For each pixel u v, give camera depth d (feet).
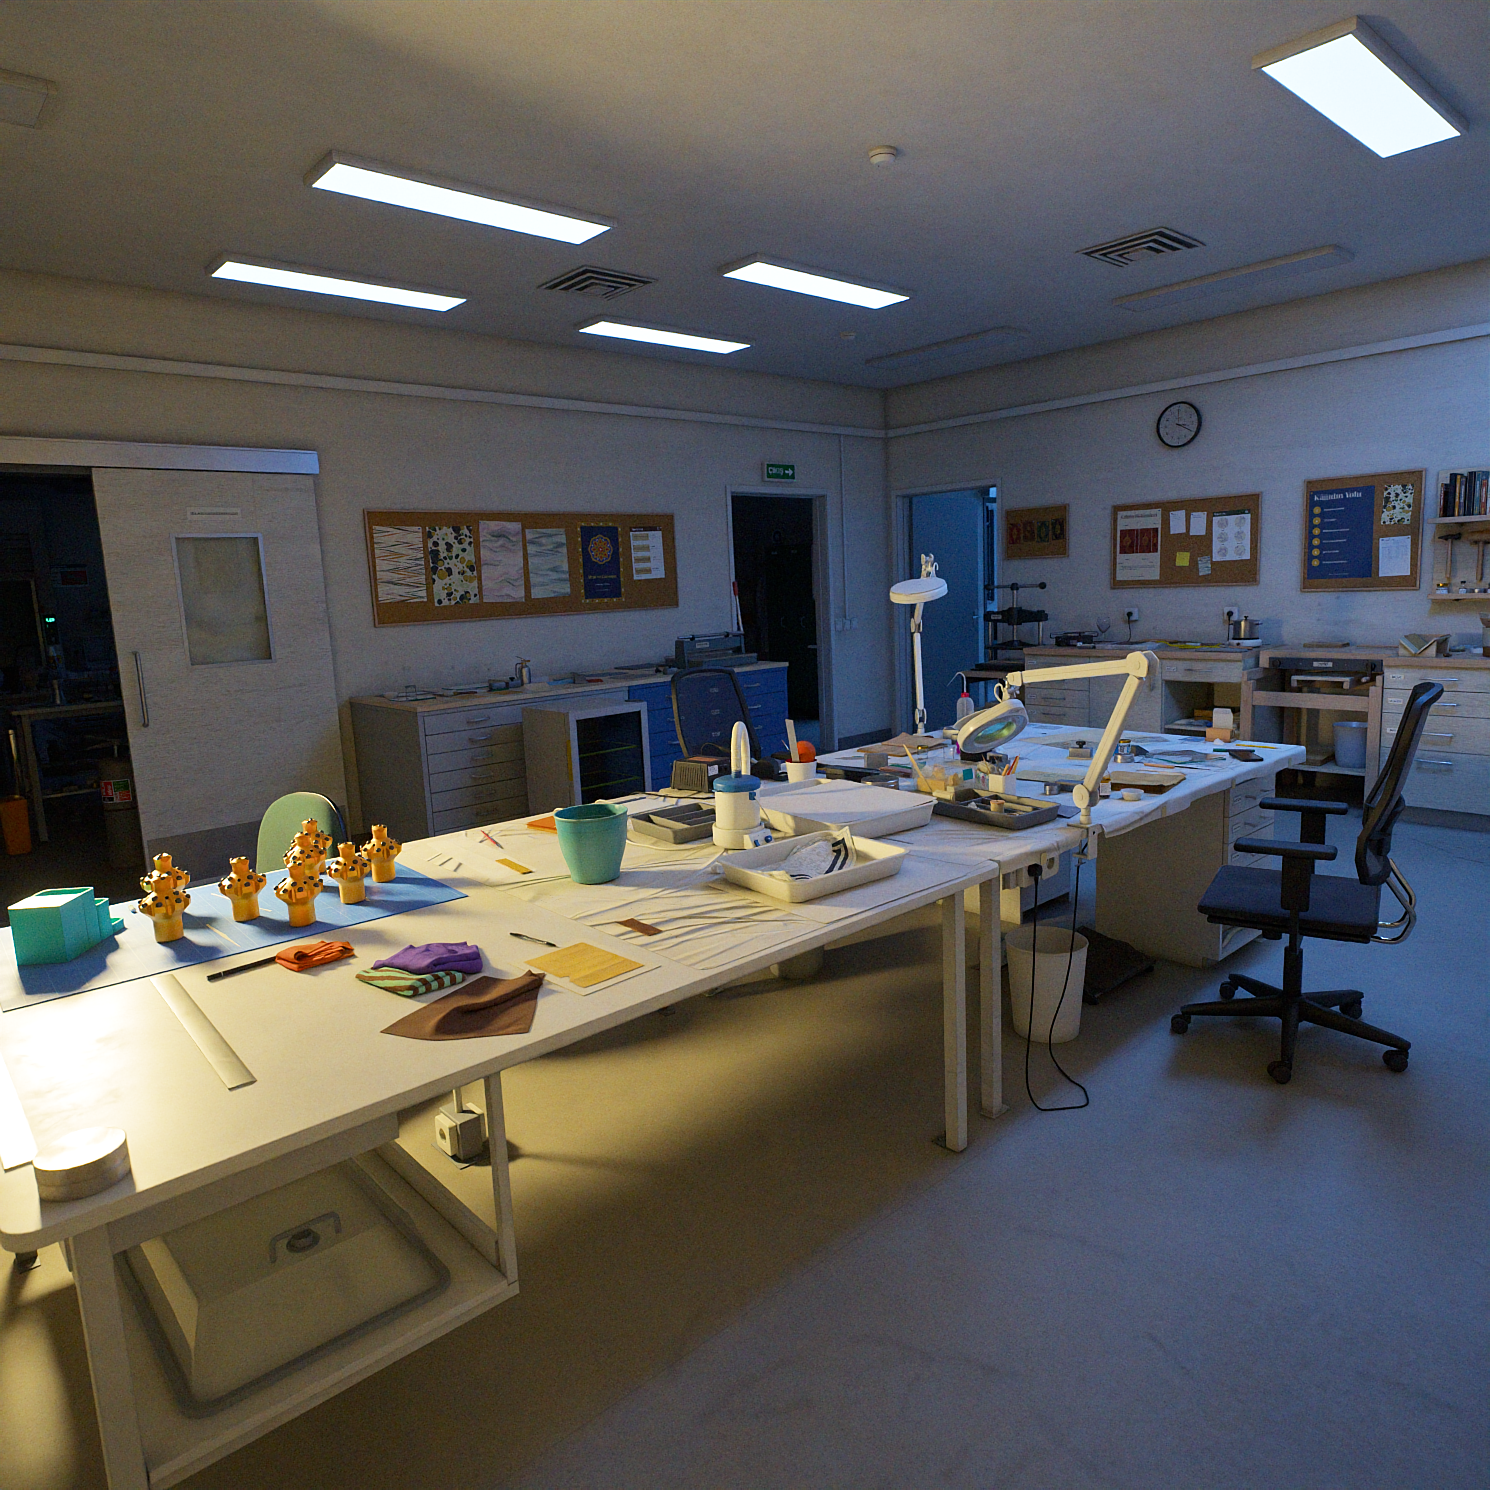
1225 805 11.587
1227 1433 5.637
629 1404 6.019
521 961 6.456
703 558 24.440
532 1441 5.788
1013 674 9.878
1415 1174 7.897
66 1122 4.694
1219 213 15.013
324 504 18.431
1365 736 18.780
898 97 10.895
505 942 6.831
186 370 16.657
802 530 36.530
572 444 21.767
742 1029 10.968
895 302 18.706
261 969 6.532
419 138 11.366
